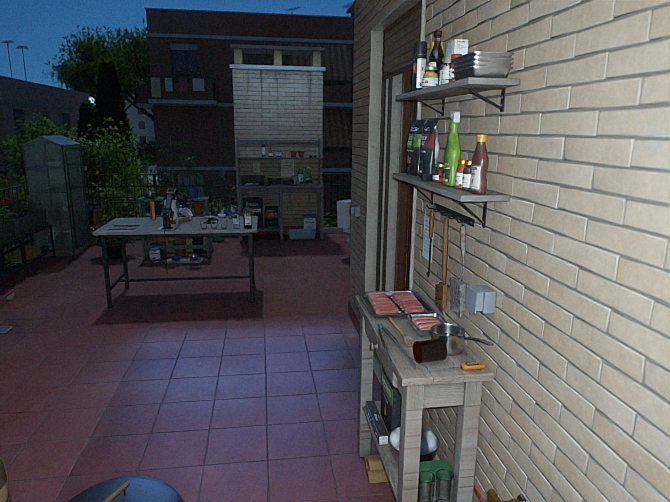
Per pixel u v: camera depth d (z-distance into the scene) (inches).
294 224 333.40
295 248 293.34
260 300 203.50
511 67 61.37
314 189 311.12
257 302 201.11
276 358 152.13
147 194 259.54
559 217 54.26
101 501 82.91
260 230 312.17
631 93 43.33
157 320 181.13
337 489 97.02
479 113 73.49
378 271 156.02
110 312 188.42
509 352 66.08
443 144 88.19
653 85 40.91
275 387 135.02
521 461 63.63
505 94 65.92
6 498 75.59
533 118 58.94
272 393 131.93
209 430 115.53
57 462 103.83
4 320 179.65
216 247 293.61
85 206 286.46
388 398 93.55
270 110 314.60
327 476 100.54
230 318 183.83
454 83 64.94
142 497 84.19
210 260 264.44
